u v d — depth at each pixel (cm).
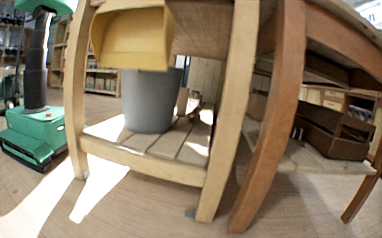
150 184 64.1
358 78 46.7
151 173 47.5
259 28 56.9
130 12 36.3
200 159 47.8
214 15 43.8
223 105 36.9
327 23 24.0
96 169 64.6
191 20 51.9
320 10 23.4
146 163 46.8
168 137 61.1
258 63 112.5
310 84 101.1
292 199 59.8
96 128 56.9
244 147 120.2
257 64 115.5
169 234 40.5
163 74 53.4
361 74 43.9
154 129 60.8
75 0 54.5
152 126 59.8
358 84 47.1
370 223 25.8
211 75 175.2
